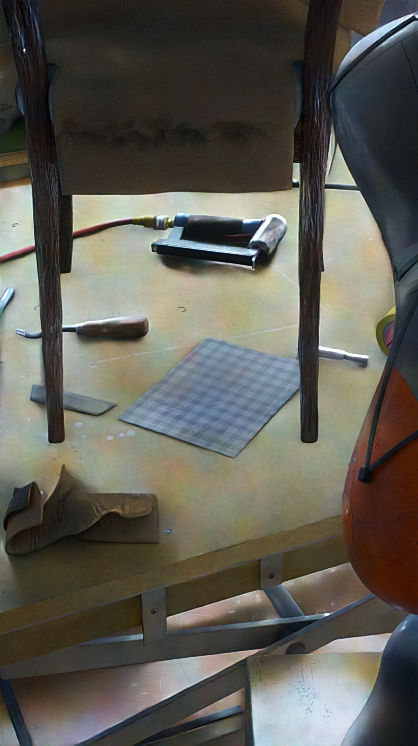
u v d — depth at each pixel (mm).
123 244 2032
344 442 1547
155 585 1363
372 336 1769
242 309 1841
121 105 1345
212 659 2308
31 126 1373
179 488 1471
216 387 1657
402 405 972
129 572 1344
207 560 1375
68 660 1697
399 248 1047
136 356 1730
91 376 1686
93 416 1603
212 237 2033
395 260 1056
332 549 1539
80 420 1596
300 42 1383
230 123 1365
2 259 1975
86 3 1409
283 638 1819
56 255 1454
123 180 1397
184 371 1692
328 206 2150
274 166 1392
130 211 2142
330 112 1161
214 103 1343
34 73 1337
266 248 1946
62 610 1327
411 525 933
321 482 1477
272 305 1850
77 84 1342
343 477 1485
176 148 1375
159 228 2056
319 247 1443
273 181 1404
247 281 1916
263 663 1343
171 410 1611
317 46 1314
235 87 1337
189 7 1390
